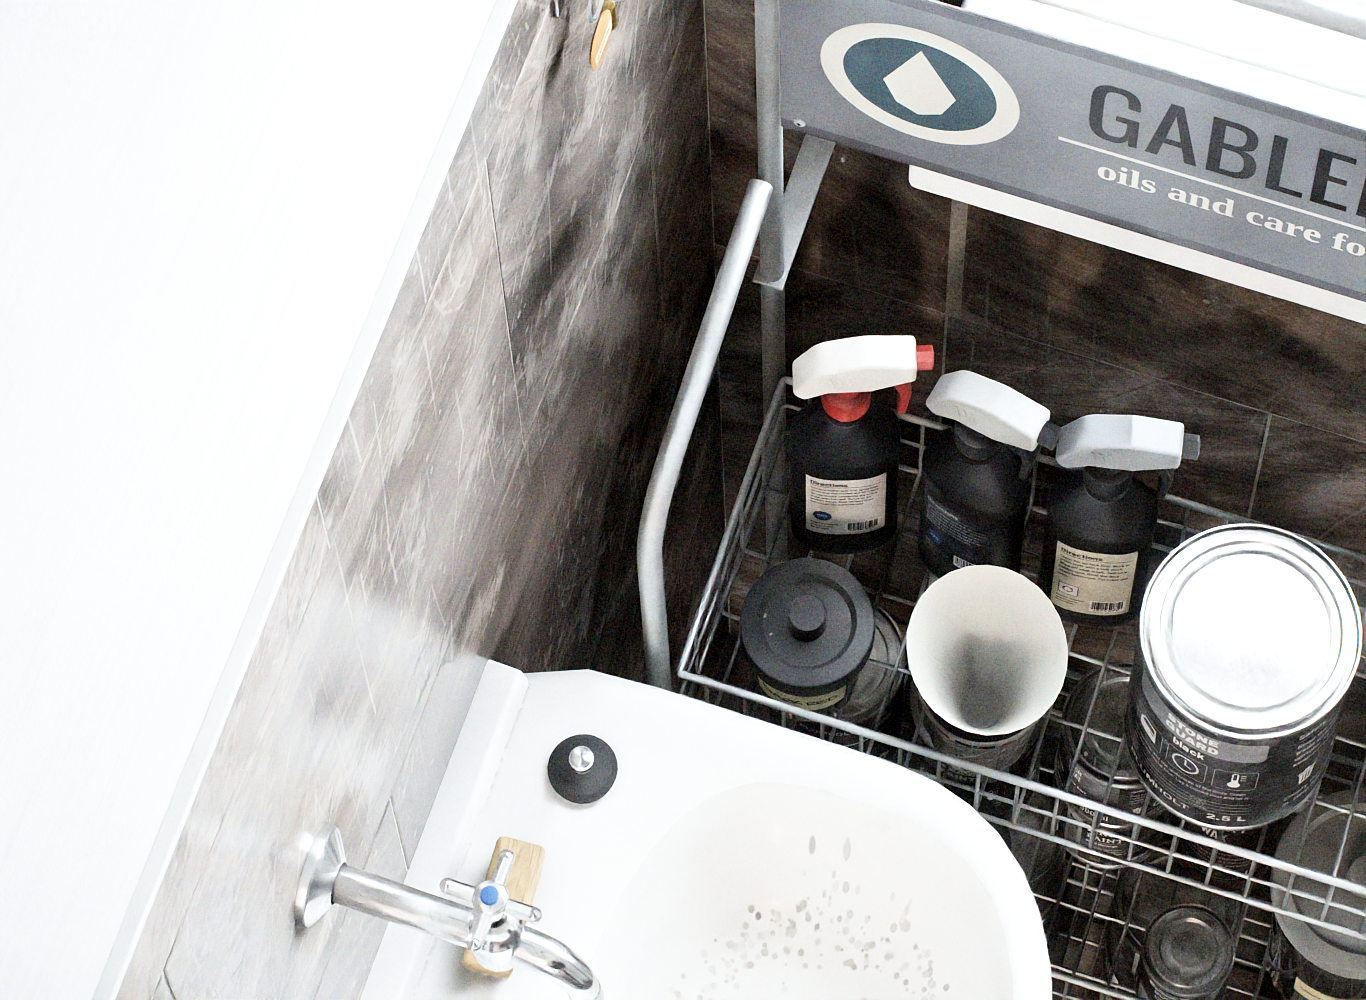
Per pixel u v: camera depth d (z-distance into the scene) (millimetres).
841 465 2742
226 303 1906
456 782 2631
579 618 2946
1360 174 2372
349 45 1989
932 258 2961
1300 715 2630
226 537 2015
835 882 2715
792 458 2770
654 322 2916
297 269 2009
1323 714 2631
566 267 2576
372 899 2334
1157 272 2866
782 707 2731
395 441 2262
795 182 2763
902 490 3304
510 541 2637
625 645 3165
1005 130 2469
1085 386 3047
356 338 2156
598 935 2599
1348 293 2492
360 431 2180
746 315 3137
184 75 1751
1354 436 2969
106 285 1726
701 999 2722
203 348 1890
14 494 1682
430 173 2199
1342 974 2907
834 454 2735
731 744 2653
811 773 2643
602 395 2802
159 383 1838
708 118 2902
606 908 2605
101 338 1739
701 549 3397
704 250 3032
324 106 1976
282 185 1943
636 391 2921
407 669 2446
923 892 2683
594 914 2603
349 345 2146
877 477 2763
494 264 2379
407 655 2436
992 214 2877
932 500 2759
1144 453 2622
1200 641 2657
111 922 1998
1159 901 3235
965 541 2777
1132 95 2386
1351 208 2407
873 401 2739
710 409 3251
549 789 2642
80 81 1623
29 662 1762
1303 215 2433
